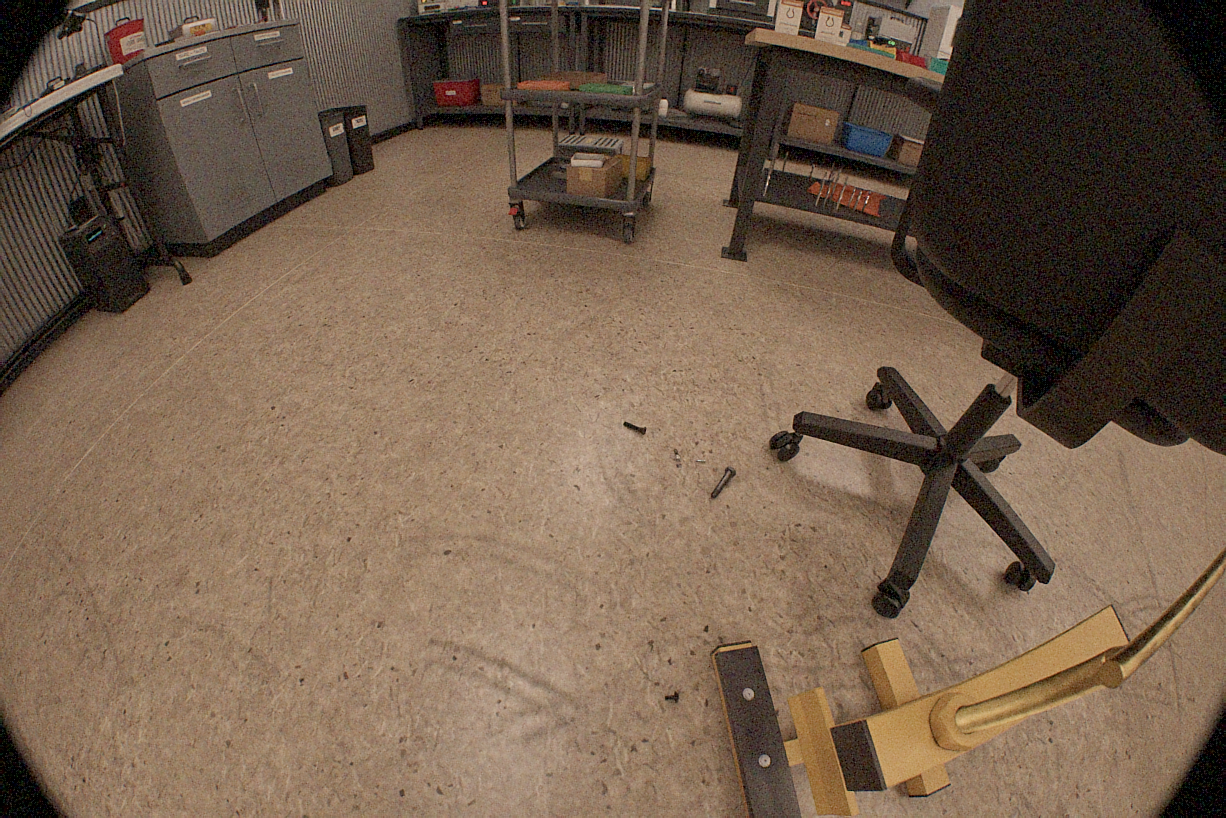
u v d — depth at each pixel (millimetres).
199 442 810
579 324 1178
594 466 840
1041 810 379
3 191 651
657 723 533
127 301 1196
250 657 531
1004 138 267
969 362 1189
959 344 1259
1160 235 199
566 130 3090
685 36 2749
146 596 556
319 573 644
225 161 1339
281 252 1480
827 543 740
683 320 1221
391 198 1888
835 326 1259
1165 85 126
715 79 2671
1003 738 479
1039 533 752
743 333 1194
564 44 2970
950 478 677
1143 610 590
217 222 1398
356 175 2202
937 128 318
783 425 946
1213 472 895
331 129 1855
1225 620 497
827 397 1023
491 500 772
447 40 3047
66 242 950
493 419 912
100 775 320
